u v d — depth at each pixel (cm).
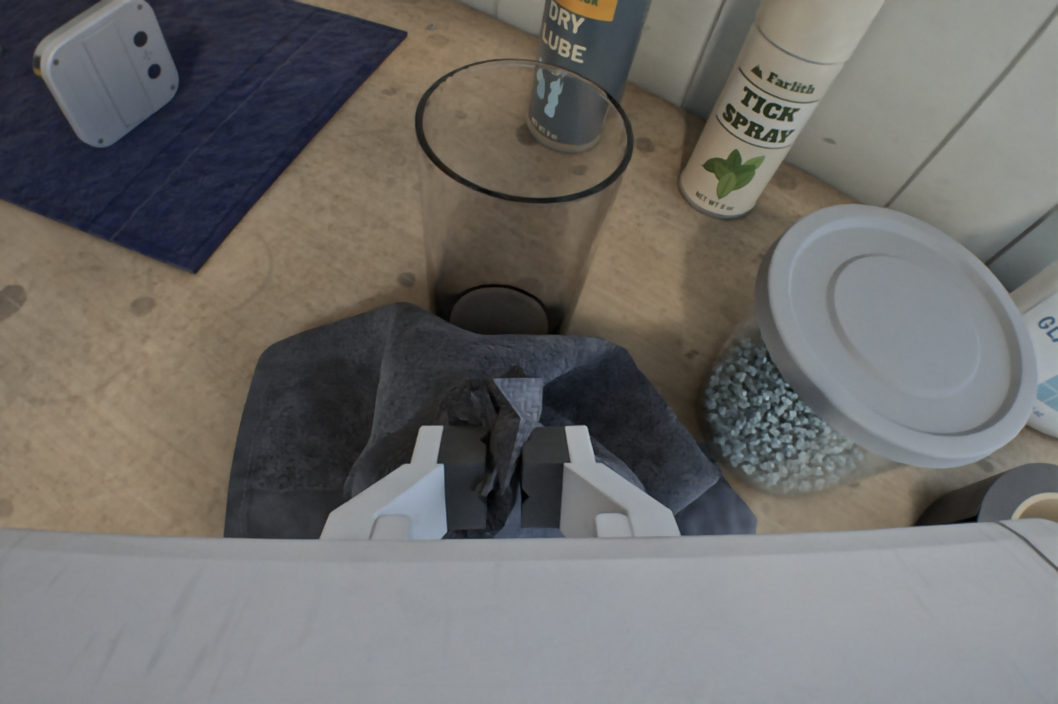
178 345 29.0
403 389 21.7
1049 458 33.8
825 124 38.8
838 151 39.8
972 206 37.3
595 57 32.7
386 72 40.4
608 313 33.7
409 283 32.7
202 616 6.9
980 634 7.0
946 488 31.7
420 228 34.5
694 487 25.2
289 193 34.4
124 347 28.5
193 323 29.7
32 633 6.3
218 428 27.5
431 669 6.5
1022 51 28.9
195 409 27.7
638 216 37.5
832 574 8.0
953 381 21.3
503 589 7.6
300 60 39.3
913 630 7.1
